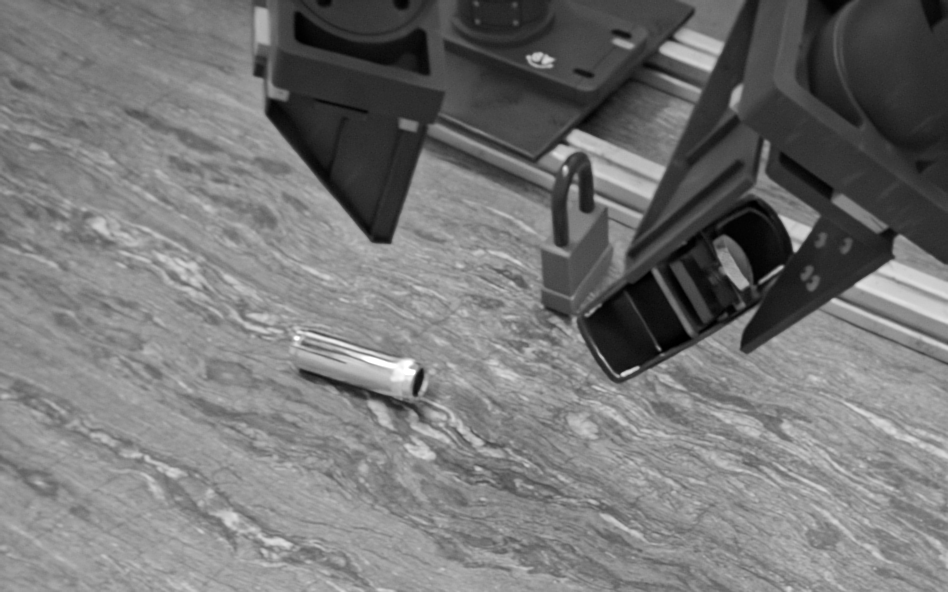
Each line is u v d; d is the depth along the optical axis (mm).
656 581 748
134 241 916
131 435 818
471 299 879
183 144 972
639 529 769
